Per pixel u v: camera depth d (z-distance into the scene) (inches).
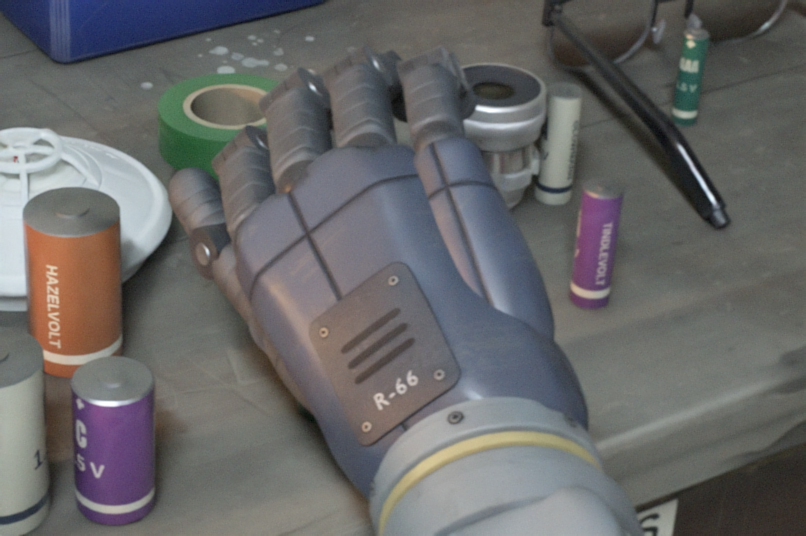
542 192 31.15
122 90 34.69
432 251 20.20
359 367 20.08
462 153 20.55
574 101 30.22
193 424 26.31
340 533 24.40
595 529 17.47
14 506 24.06
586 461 18.67
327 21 37.07
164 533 24.39
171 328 28.27
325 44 36.23
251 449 25.83
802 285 29.13
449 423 18.82
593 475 18.28
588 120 33.62
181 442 25.97
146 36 35.97
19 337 23.94
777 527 29.71
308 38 36.45
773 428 27.60
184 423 26.33
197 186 23.49
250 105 33.20
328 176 21.02
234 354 27.70
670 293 28.97
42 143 30.36
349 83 22.19
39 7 35.43
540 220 30.78
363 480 20.02
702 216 30.86
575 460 18.54
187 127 31.93
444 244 20.27
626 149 32.73
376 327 20.07
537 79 30.41
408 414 19.51
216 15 36.50
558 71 35.22
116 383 23.77
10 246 28.47
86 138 33.18
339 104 22.02
